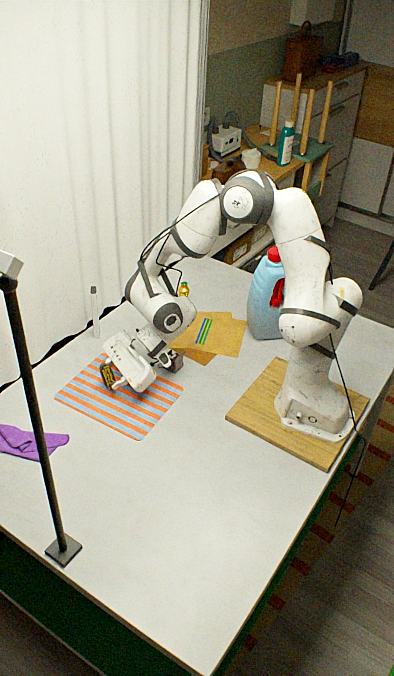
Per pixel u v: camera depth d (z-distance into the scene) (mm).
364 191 3889
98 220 1697
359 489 2276
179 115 1814
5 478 1358
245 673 1717
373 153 3715
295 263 1276
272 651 1773
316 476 1406
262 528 1286
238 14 2505
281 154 2542
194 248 1358
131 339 1603
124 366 1548
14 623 1799
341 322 1332
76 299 1725
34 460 1404
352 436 1513
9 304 784
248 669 1727
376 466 2370
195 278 2075
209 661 1055
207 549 1240
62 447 1440
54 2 1233
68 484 1354
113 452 1434
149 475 1385
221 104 2695
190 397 1598
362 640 1807
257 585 1180
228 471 1405
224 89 2664
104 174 1620
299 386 1448
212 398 1599
